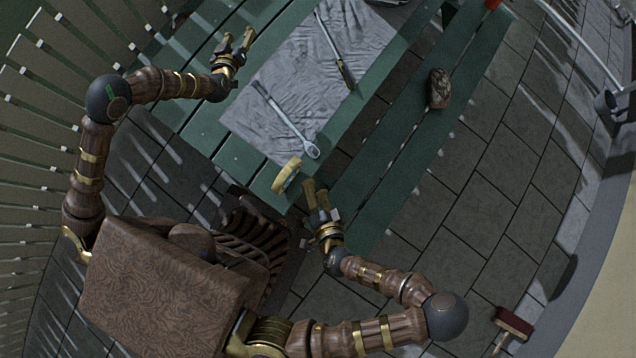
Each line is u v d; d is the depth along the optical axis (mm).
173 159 1791
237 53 798
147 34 1483
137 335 550
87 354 1675
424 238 1757
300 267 1743
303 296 1729
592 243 1584
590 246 1591
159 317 554
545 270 1738
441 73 1291
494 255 1748
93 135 519
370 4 1112
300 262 1614
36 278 1602
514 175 1788
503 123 1818
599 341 1064
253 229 1463
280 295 1599
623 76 1848
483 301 1724
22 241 1393
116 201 1768
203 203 1770
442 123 1371
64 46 1013
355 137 1802
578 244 1732
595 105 1807
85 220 580
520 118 1820
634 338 811
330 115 1073
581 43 1666
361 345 558
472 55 1402
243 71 1087
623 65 1876
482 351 1695
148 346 548
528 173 1789
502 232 1759
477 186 1783
